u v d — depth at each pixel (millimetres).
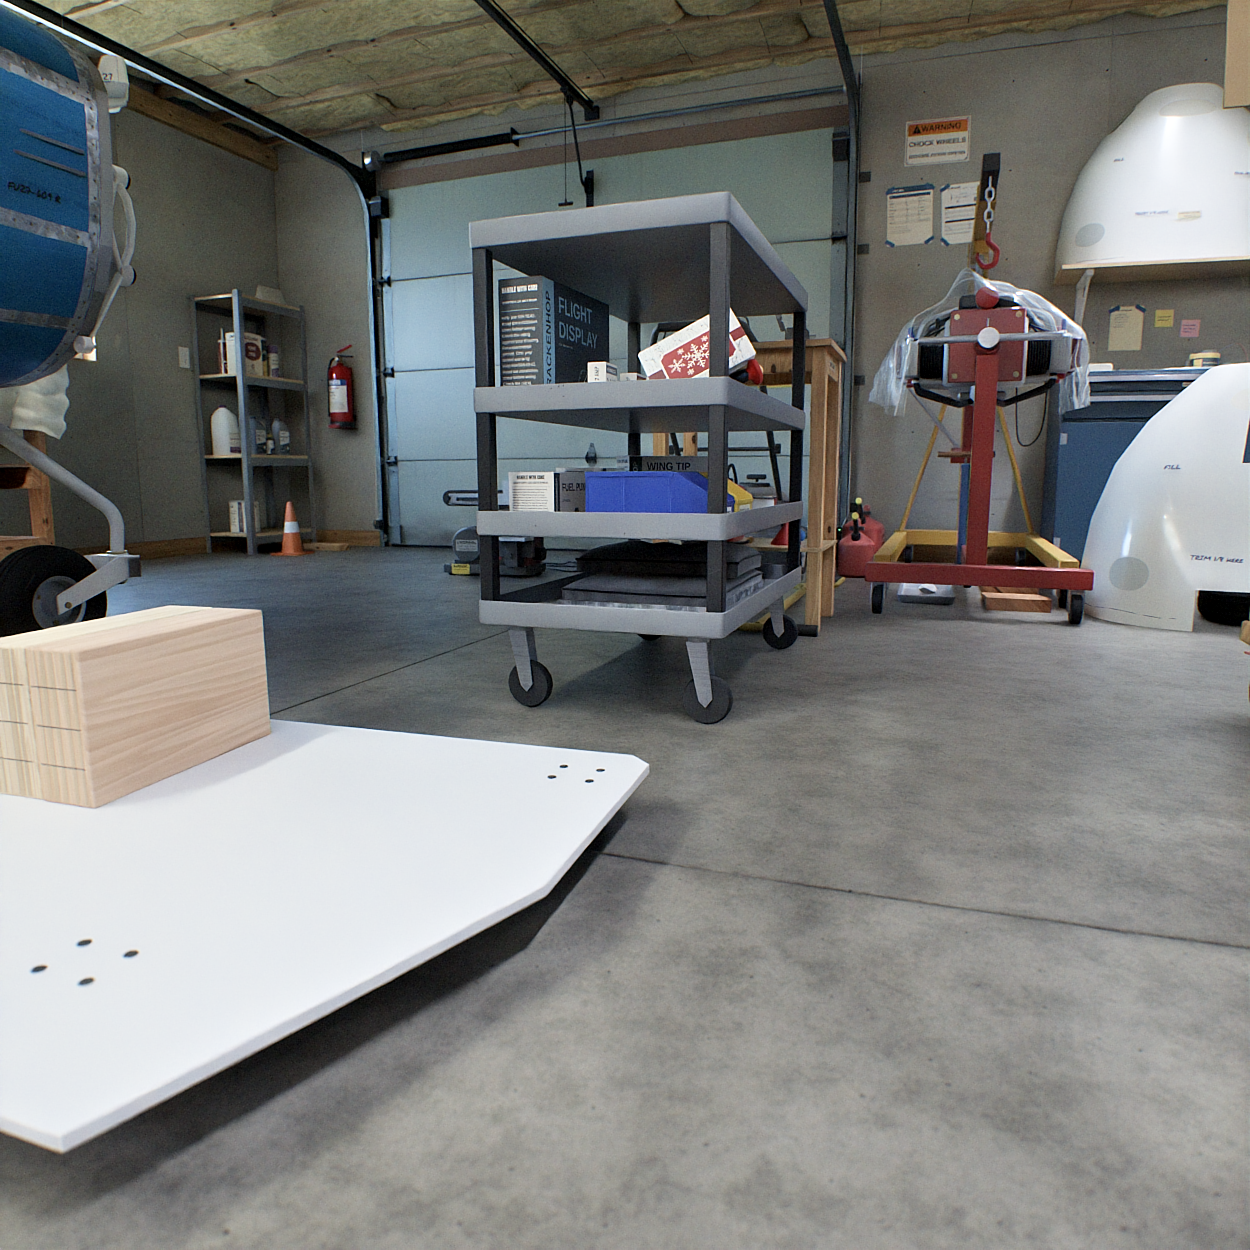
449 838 862
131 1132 567
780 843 1038
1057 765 1307
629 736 1472
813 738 1456
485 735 1480
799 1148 559
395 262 5203
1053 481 3790
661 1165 546
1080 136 3909
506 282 1547
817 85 4273
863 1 3764
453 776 1042
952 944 807
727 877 951
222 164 5077
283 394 5693
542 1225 500
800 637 2370
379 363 5333
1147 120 3650
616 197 4671
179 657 1043
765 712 1618
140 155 4546
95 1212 501
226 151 5098
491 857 819
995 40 3967
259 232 5396
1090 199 3765
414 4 3758
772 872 962
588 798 970
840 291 4342
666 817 1121
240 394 4886
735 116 4435
